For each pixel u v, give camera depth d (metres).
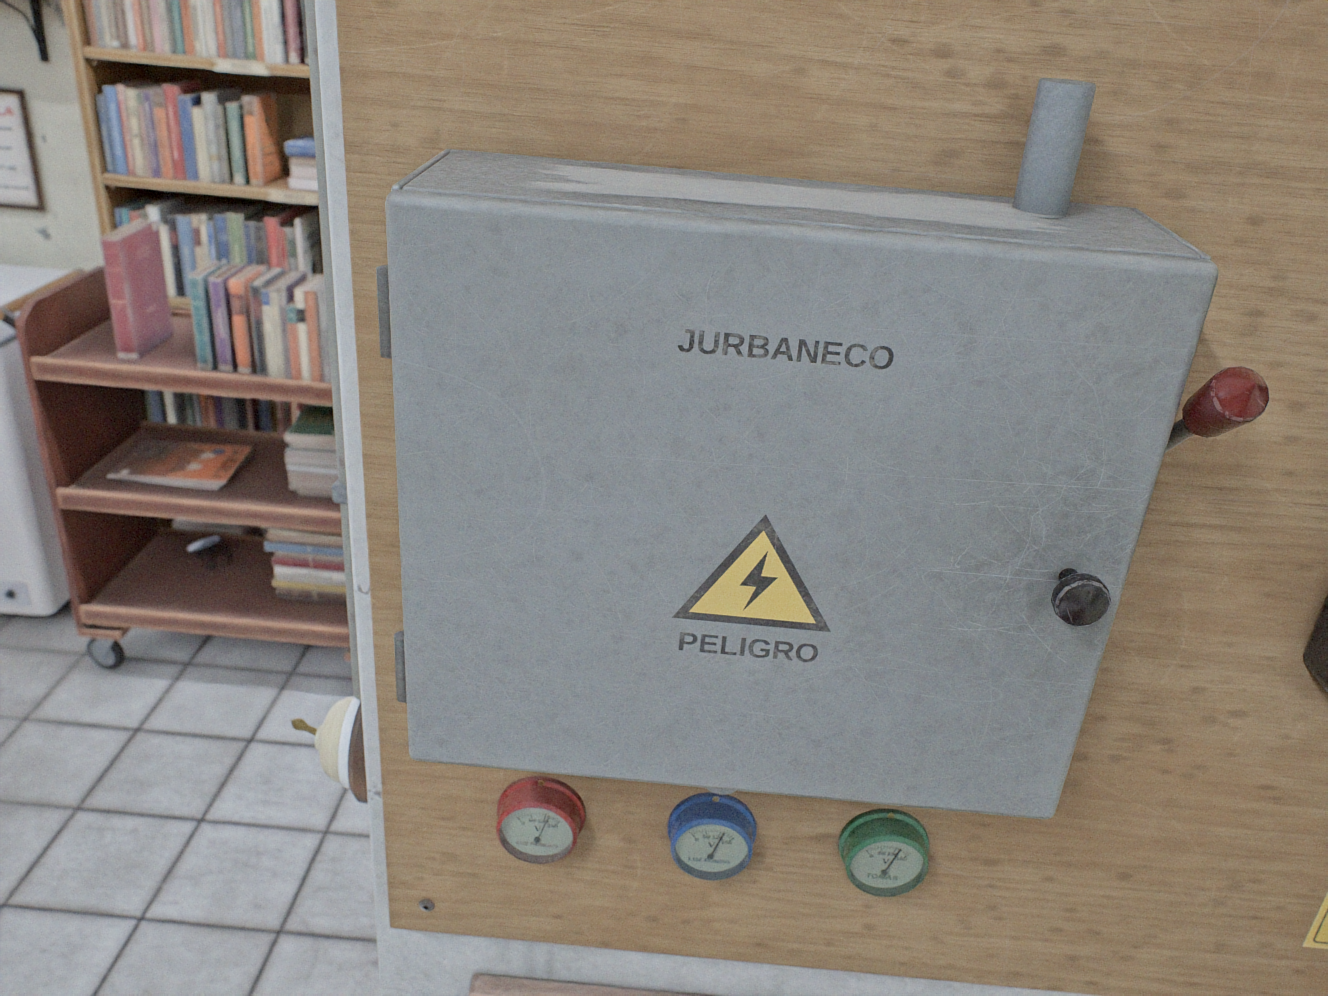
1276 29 0.456
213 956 2.164
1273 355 0.518
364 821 2.518
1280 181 0.483
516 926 0.715
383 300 0.431
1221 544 0.564
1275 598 0.577
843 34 0.466
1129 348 0.418
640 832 0.673
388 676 0.630
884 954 0.709
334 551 2.848
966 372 0.425
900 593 0.471
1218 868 0.662
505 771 0.657
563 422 0.444
